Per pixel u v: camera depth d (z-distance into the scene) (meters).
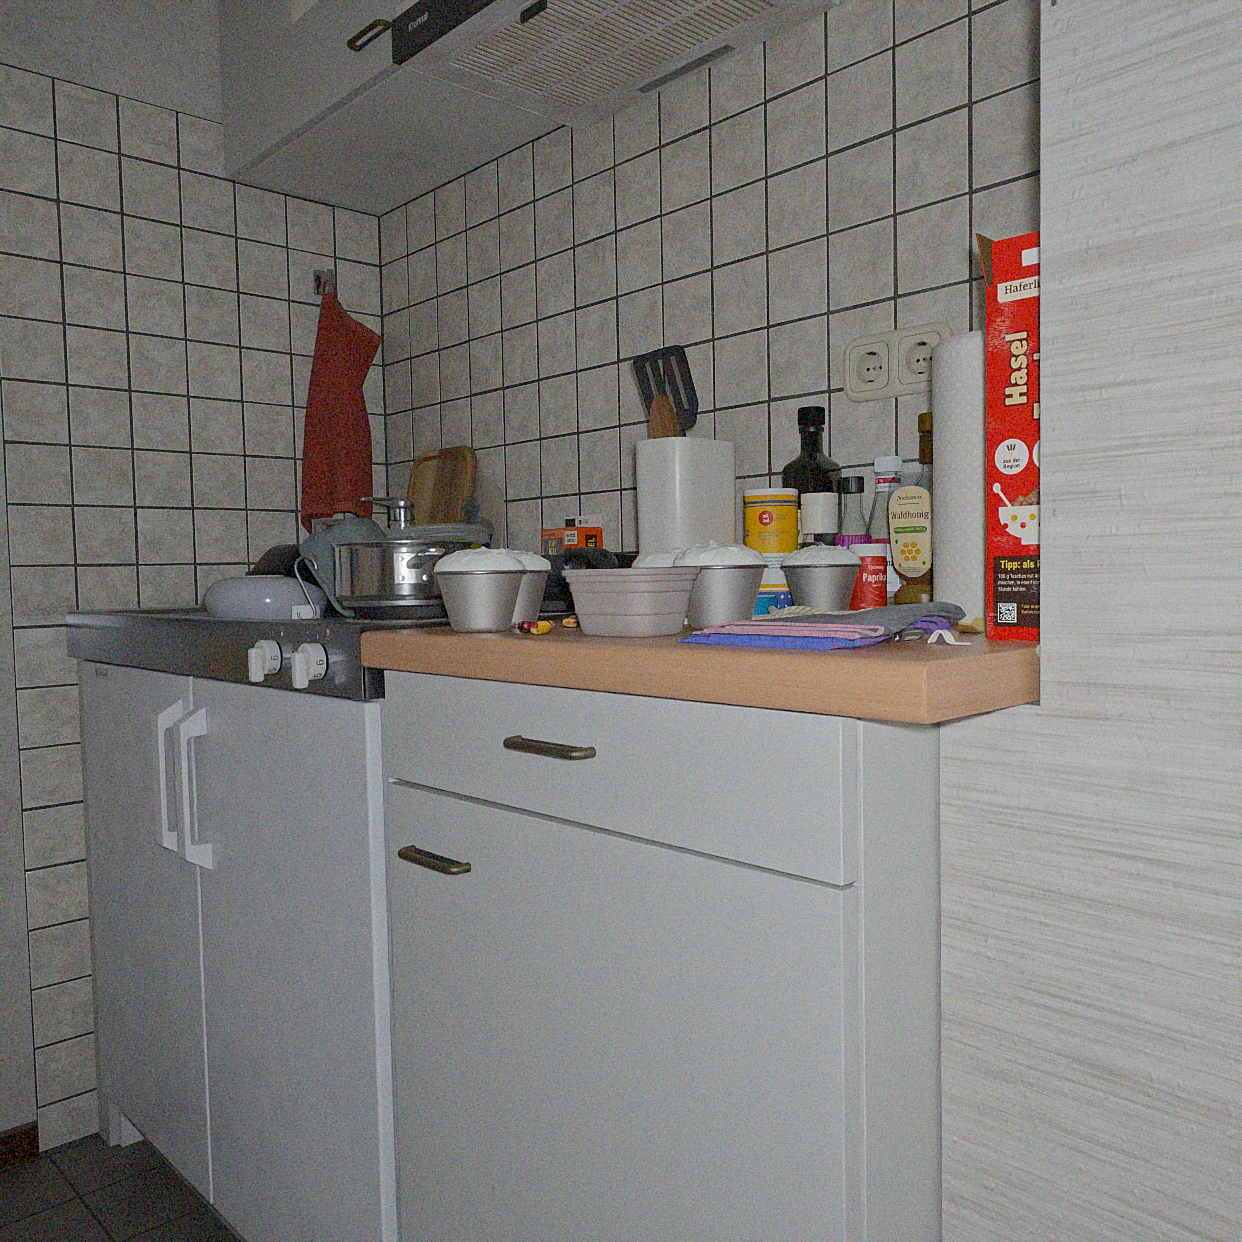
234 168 1.912
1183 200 0.608
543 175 1.784
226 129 1.928
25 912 1.753
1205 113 0.598
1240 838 0.603
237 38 1.877
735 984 0.742
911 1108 0.731
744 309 1.484
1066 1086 0.685
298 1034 1.226
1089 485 0.655
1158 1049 0.642
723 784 0.742
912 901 0.726
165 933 1.524
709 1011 0.762
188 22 1.897
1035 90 1.170
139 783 1.571
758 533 1.282
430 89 1.601
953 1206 0.750
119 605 1.842
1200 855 0.619
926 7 1.260
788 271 1.426
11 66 1.710
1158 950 0.639
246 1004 1.329
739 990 0.740
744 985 0.736
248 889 1.307
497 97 1.585
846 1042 0.680
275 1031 1.271
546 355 1.802
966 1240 0.744
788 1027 0.709
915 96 1.277
